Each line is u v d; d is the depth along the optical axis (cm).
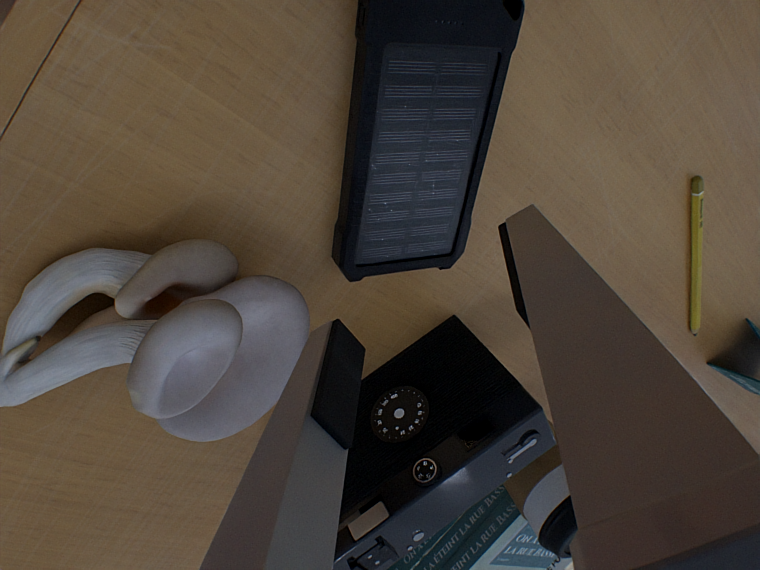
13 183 22.7
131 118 23.3
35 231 24.1
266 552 9.0
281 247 29.5
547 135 33.0
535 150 33.2
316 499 10.5
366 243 30.1
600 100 33.3
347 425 12.2
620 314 8.1
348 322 34.3
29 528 32.4
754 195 45.2
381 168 28.0
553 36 29.6
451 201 31.0
